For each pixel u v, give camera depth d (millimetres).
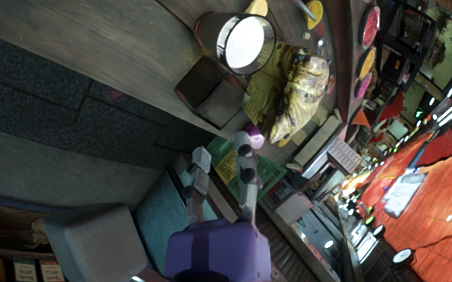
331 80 555
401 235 1733
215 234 100
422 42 622
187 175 1469
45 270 714
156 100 298
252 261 81
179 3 206
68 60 173
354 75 502
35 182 895
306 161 825
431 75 3161
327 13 348
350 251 2971
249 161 148
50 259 815
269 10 284
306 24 325
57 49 154
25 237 867
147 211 1670
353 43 360
